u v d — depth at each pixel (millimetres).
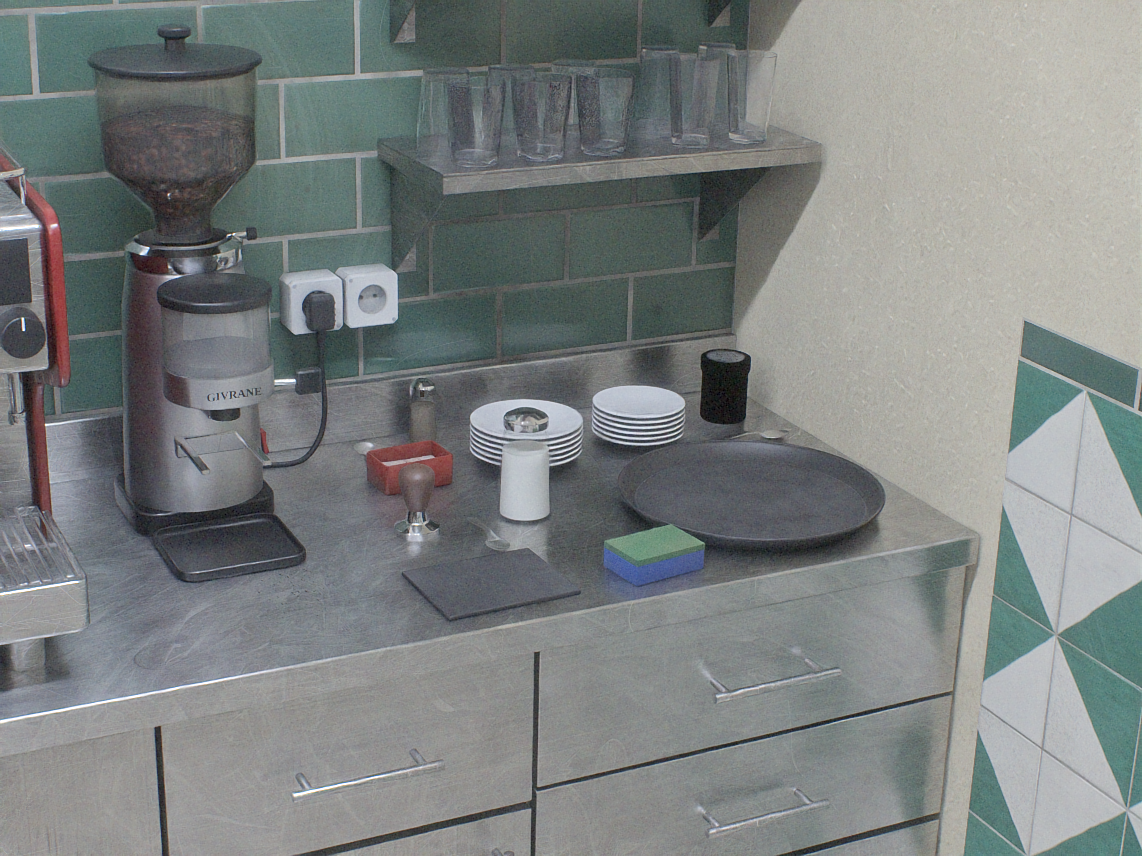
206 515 2270
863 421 2530
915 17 2313
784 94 2597
